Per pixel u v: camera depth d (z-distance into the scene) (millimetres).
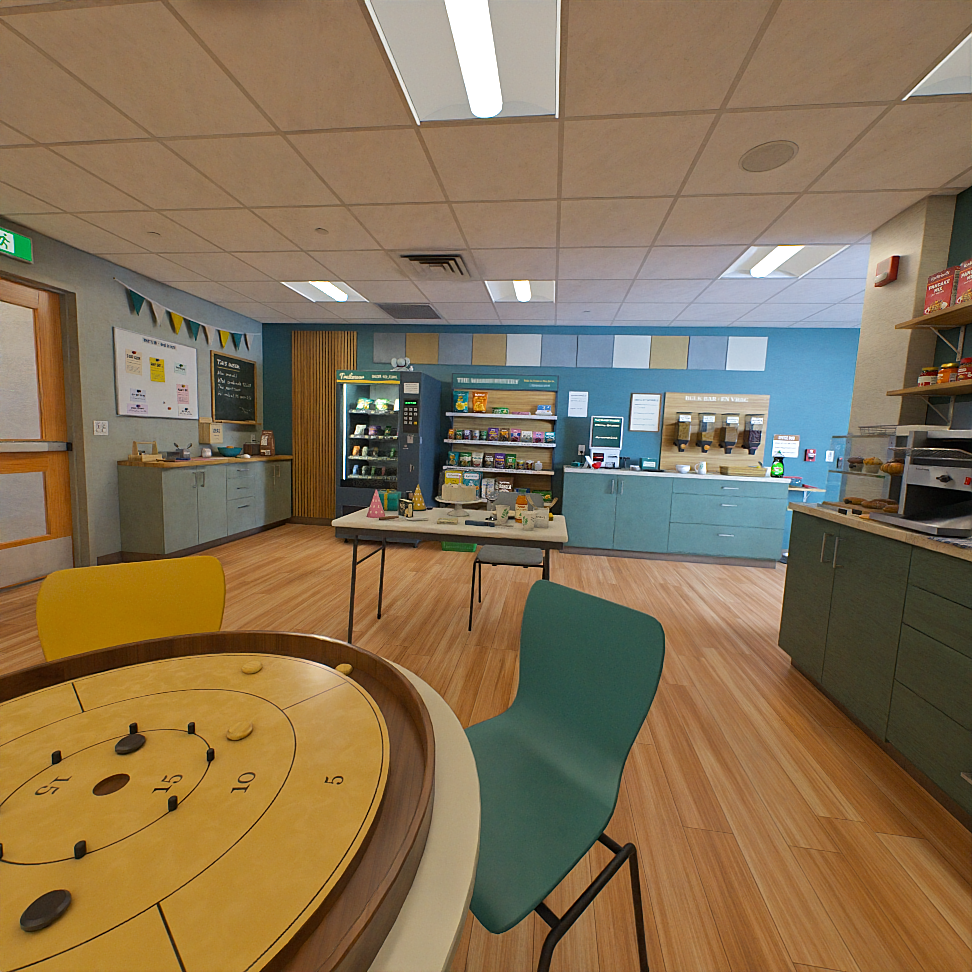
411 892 452
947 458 1631
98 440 3590
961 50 1447
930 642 1526
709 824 1423
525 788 956
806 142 1875
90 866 439
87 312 3453
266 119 1868
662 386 4950
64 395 3429
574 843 824
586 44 1454
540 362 5099
